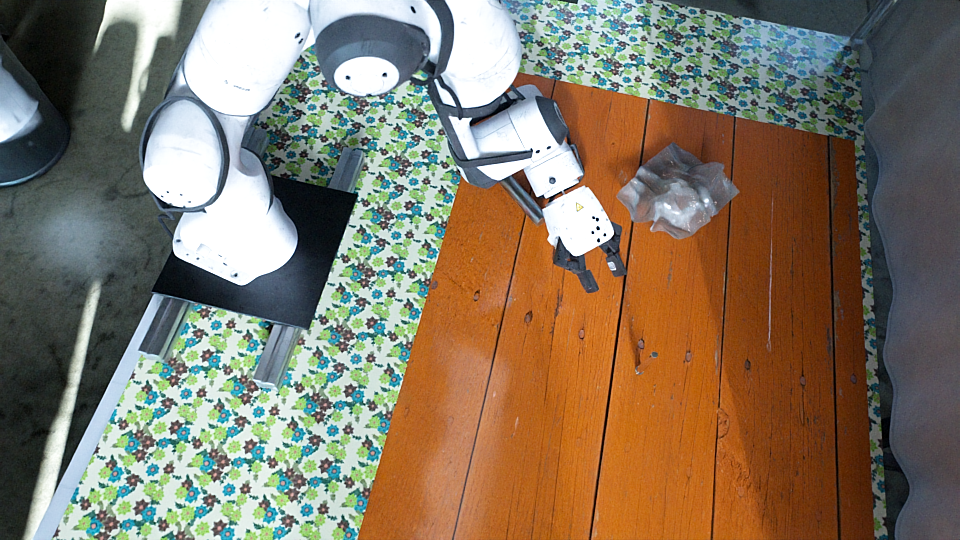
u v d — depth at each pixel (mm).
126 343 1977
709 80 1479
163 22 2576
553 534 1033
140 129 2338
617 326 1198
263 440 1084
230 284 1159
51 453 1826
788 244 1290
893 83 1406
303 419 1102
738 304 1227
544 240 1275
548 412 1121
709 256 1271
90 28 2548
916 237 1201
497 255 1256
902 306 1194
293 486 1053
